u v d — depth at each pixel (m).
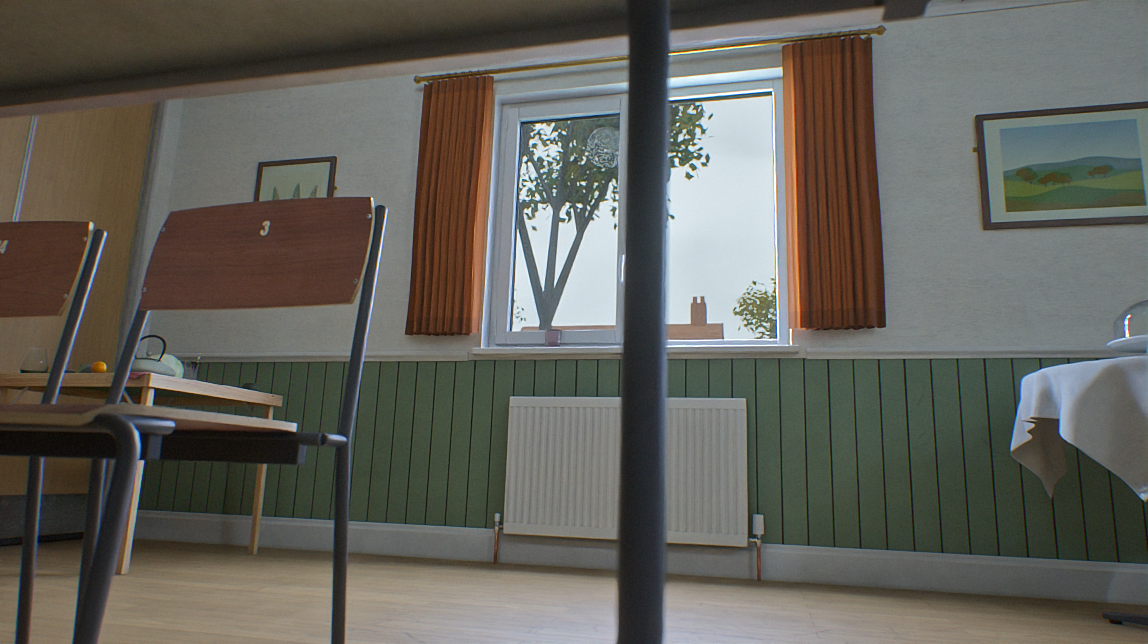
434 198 3.511
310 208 1.176
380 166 3.724
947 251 2.984
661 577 0.362
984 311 2.906
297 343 3.637
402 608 2.063
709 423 2.986
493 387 3.337
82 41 0.578
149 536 3.599
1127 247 2.828
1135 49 2.962
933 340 2.930
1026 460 2.406
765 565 2.896
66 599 2.032
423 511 3.299
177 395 3.353
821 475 2.926
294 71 0.589
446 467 3.314
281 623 1.819
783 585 2.759
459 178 3.489
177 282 1.186
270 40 0.568
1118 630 2.090
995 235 2.952
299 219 1.175
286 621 1.844
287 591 2.275
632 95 0.413
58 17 0.547
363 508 3.372
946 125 3.084
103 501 3.607
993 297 2.908
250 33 0.559
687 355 3.157
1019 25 3.092
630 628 0.355
